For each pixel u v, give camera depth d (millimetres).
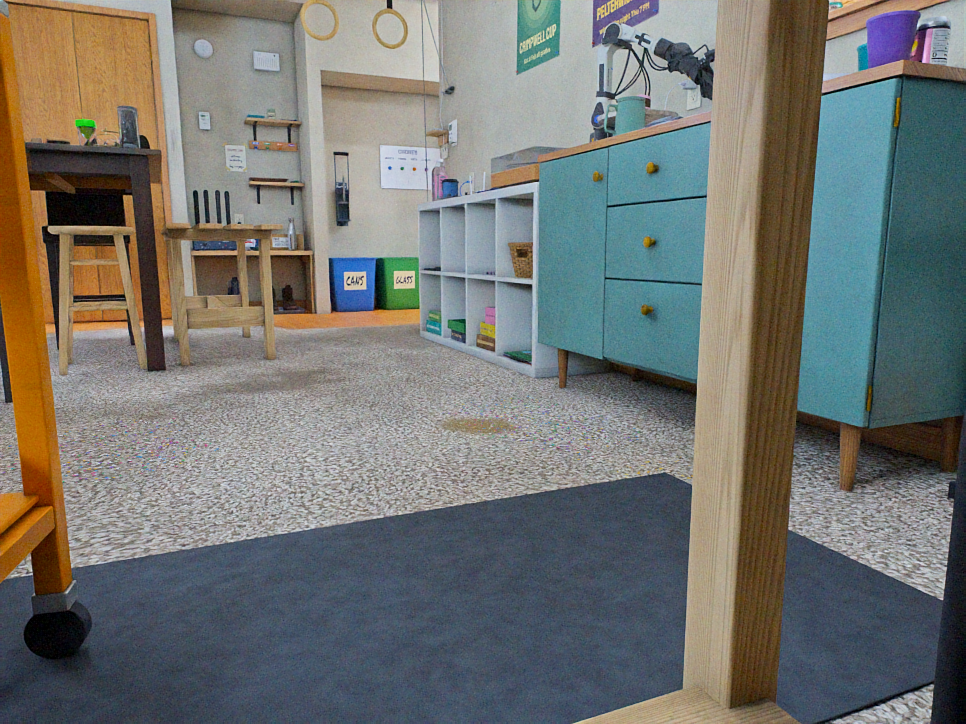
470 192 4056
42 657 886
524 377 2800
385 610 993
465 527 1285
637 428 2006
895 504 1415
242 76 5478
